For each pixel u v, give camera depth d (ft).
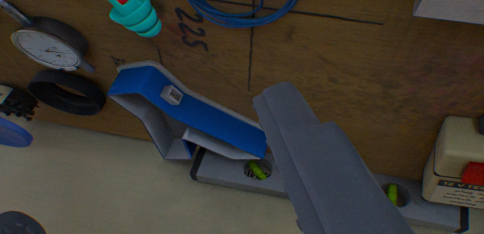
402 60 1.015
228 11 0.997
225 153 1.525
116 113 1.691
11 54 1.441
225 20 0.990
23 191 1.827
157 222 1.733
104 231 1.719
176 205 1.772
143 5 0.961
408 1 0.852
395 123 1.279
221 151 1.519
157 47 1.201
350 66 1.080
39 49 1.250
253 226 1.713
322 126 0.277
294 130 0.286
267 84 1.244
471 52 0.941
